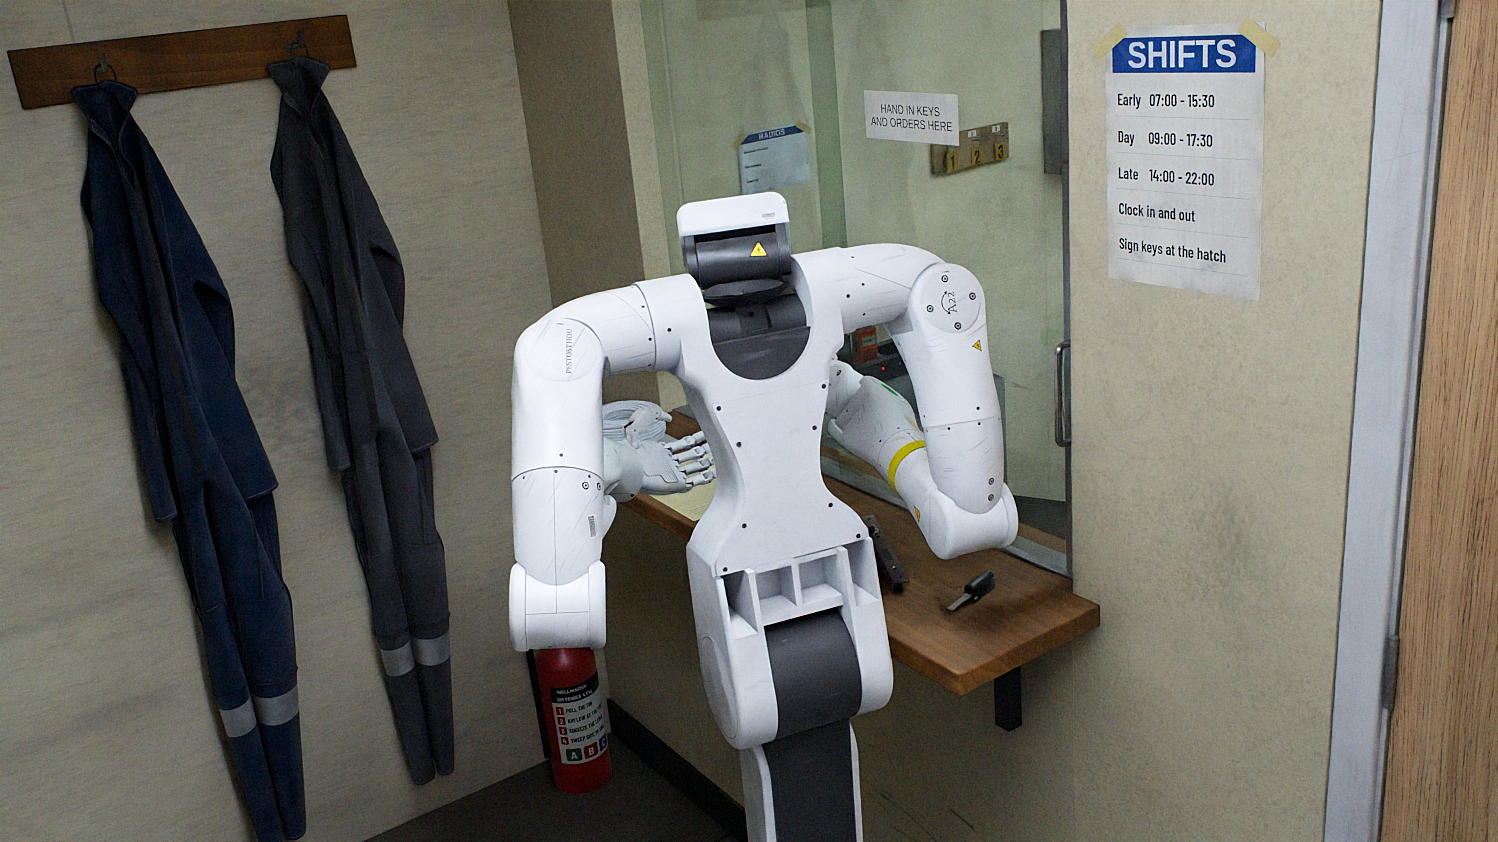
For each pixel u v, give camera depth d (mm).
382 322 2649
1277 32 1341
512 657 3148
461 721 3109
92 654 2591
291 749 2707
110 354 2483
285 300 2647
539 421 1320
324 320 2581
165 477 2468
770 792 1616
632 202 2549
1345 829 1540
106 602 2584
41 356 2417
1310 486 1453
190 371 2435
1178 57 1443
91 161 2312
